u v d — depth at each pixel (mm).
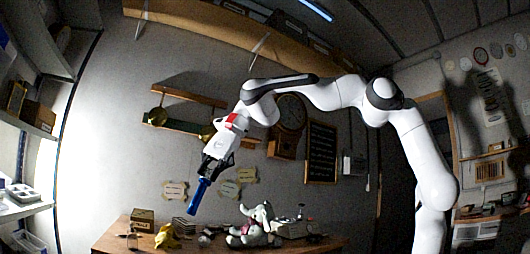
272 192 1241
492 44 653
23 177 348
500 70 622
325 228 1434
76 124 669
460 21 911
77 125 672
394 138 2396
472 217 615
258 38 1212
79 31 677
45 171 493
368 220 1798
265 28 1110
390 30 1520
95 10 558
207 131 1048
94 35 750
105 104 787
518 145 392
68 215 541
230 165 561
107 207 704
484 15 582
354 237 1626
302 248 718
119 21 855
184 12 957
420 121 402
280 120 1246
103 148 753
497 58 630
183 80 1063
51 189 501
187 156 1005
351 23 1593
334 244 770
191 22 1052
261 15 1505
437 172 315
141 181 842
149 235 595
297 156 1405
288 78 556
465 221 641
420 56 1648
